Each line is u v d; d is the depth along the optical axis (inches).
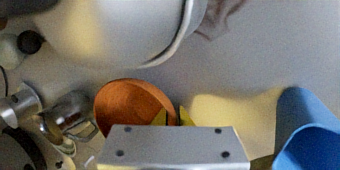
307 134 8.16
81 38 3.58
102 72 12.04
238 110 10.12
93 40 3.64
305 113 5.99
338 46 7.39
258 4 7.93
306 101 6.86
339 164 5.77
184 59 10.02
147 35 4.24
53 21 3.45
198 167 4.89
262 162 50.51
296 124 5.67
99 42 3.70
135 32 3.93
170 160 5.05
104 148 5.36
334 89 8.09
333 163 6.08
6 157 16.66
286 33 7.98
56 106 11.37
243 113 10.09
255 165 51.59
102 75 12.13
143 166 4.86
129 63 4.74
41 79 14.49
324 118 5.68
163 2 4.15
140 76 11.24
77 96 12.58
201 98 10.54
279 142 6.40
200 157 5.18
